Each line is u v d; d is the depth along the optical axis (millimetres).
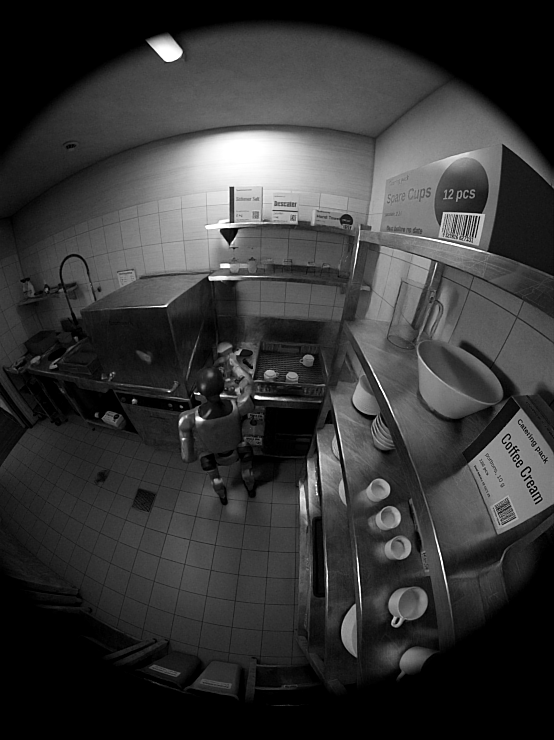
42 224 1143
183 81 368
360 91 418
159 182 1101
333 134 872
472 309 454
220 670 369
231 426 895
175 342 1040
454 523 183
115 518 1201
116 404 2006
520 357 289
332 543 621
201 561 1070
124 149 878
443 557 149
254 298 1635
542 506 90
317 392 1309
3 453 1251
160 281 1324
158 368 1135
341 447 659
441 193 218
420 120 414
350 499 507
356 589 311
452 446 293
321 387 1273
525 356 274
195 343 1319
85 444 1719
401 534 400
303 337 1792
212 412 841
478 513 182
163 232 1331
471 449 256
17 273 1336
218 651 531
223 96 533
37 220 1103
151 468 1655
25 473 1205
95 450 1690
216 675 316
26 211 1006
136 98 392
